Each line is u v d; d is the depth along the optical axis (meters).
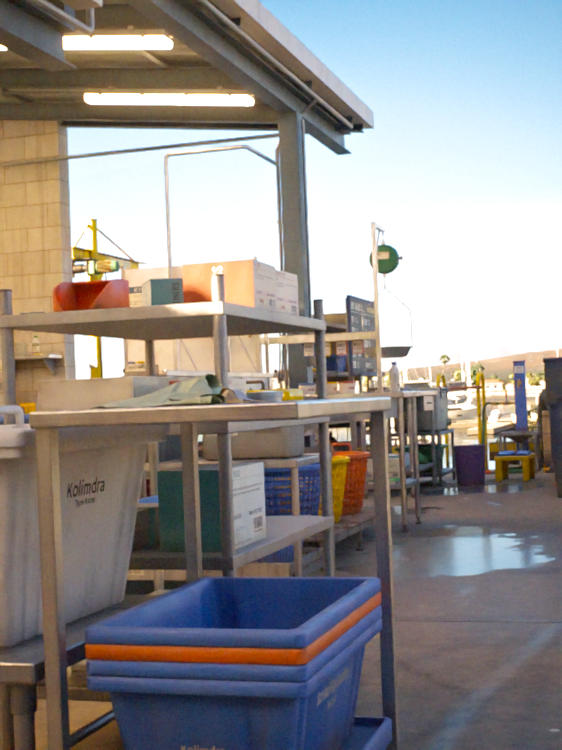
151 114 10.185
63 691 2.154
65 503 2.436
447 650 4.111
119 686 2.150
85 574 2.560
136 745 2.187
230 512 2.888
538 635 4.294
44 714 3.462
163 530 3.019
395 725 2.676
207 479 2.987
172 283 3.600
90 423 2.114
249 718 2.121
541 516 8.280
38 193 10.710
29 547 2.310
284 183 8.524
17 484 2.240
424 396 10.726
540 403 13.297
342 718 2.474
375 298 7.724
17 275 10.764
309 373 8.516
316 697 2.232
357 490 7.354
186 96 8.728
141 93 8.829
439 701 3.434
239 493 3.062
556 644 4.130
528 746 2.961
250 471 3.153
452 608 4.907
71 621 2.523
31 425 2.147
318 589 2.656
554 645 4.115
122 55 8.807
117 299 3.207
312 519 3.687
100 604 2.649
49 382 3.088
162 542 3.020
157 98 8.808
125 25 7.266
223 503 2.887
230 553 2.884
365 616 2.496
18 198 10.766
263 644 2.073
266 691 2.071
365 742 2.529
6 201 10.801
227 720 2.128
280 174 8.534
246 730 2.122
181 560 2.914
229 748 2.136
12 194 10.784
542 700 3.394
